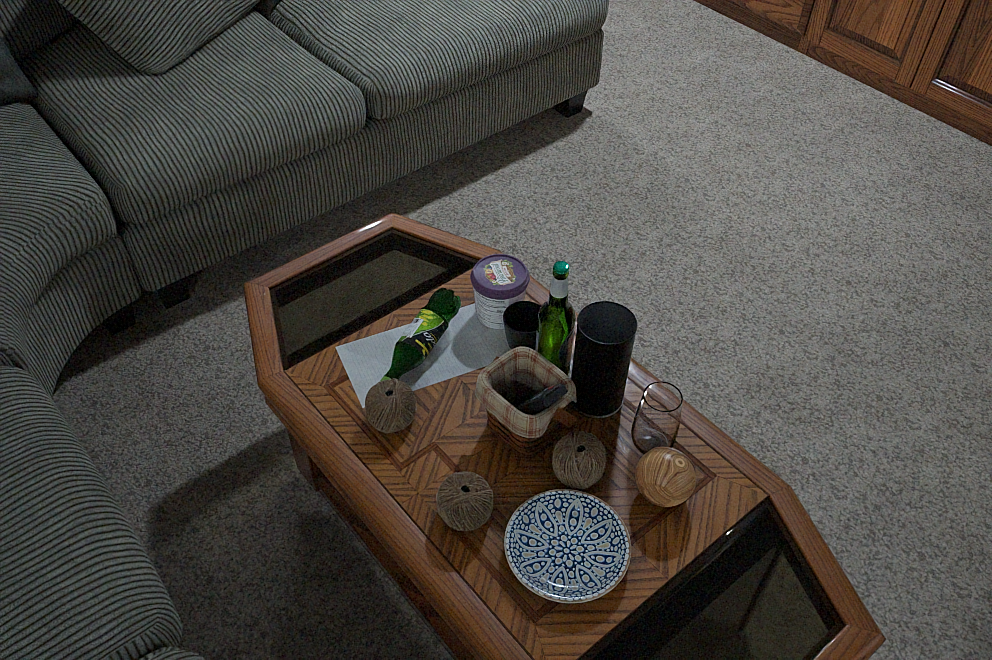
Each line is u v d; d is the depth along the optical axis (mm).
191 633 1717
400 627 1731
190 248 2204
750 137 2908
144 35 2188
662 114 2996
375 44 2367
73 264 1996
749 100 3063
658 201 2668
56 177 1941
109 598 1276
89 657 1227
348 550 1846
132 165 1991
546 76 2709
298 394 1609
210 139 2075
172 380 2159
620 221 2600
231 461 1996
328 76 2256
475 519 1382
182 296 2330
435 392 1617
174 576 1800
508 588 1351
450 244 1900
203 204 2158
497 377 1509
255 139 2120
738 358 2232
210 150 2069
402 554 1395
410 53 2345
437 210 2625
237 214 2237
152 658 1229
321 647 1701
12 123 2087
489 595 1343
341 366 1657
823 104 3051
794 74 3186
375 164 2449
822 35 3164
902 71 2989
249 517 1897
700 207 2650
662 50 3293
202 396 2125
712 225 2593
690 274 2445
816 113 3012
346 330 1768
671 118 2979
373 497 1460
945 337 2291
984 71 2776
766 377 2189
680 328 2302
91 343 2239
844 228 2591
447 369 1655
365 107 2336
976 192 2718
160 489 1943
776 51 3298
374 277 2421
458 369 1655
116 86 2185
